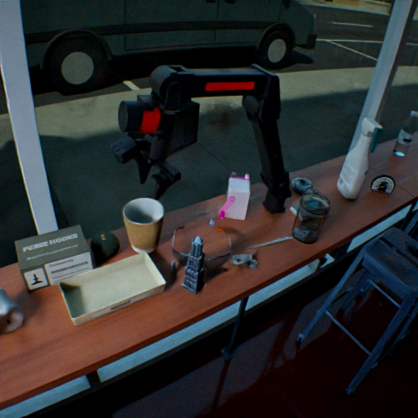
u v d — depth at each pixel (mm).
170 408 1553
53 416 1355
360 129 1552
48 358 633
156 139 718
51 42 3803
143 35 4445
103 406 1518
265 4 5199
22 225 2406
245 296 840
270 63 5955
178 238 943
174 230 966
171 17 4509
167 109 673
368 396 1663
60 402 1339
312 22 5954
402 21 1221
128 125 660
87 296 758
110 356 659
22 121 668
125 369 1489
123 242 909
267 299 1899
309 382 1717
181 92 665
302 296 2168
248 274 867
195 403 1586
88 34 4018
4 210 2507
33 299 736
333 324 2021
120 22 4168
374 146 1033
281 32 5682
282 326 1986
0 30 548
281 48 5879
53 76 4064
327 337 1946
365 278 1870
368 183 1271
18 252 741
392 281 1347
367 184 1264
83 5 3789
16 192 2692
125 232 939
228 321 1775
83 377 1430
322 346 1896
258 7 5164
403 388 1700
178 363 1706
